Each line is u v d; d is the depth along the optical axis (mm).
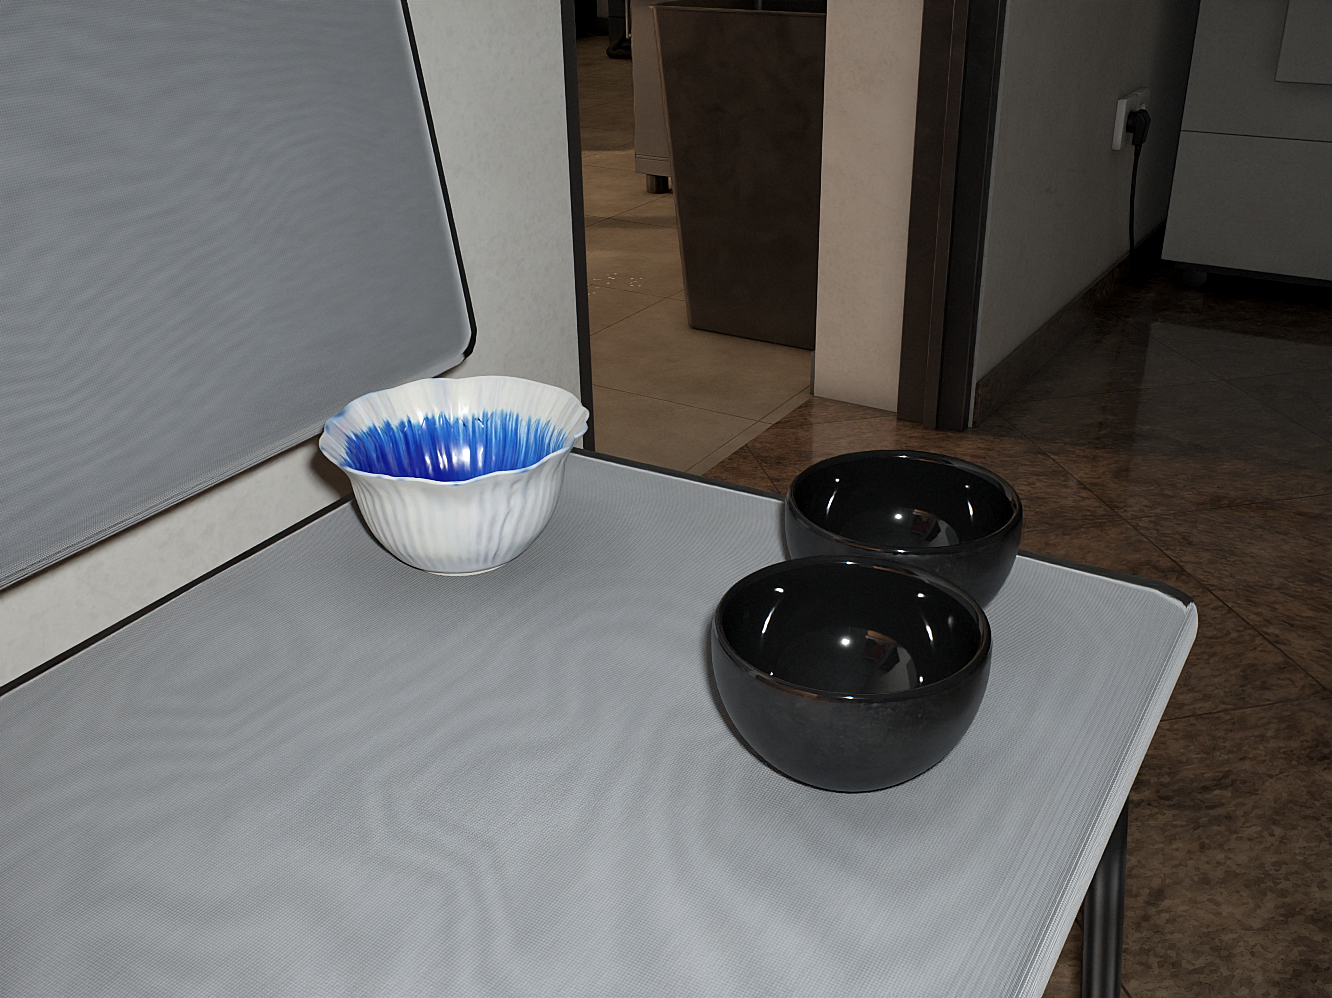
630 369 2218
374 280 686
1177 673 558
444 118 874
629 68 5236
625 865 442
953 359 1917
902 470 586
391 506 574
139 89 563
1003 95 1766
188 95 584
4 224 521
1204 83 2365
